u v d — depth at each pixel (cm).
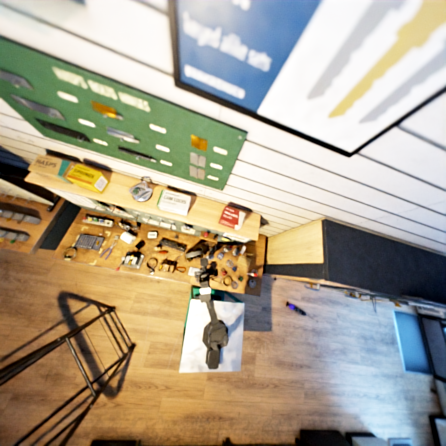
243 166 63.3
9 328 144.1
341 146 45.6
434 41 25.0
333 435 176.4
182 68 35.1
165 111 45.0
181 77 36.8
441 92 30.2
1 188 89.7
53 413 134.7
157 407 152.4
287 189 72.3
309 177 61.8
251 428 165.7
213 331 76.7
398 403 214.8
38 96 48.7
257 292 130.0
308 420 181.2
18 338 143.5
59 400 137.9
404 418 210.3
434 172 48.5
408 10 22.9
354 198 68.9
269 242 153.2
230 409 166.3
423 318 268.8
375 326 244.8
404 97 32.3
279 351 197.2
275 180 67.8
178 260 122.2
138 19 29.7
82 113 51.7
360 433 189.6
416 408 219.1
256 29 27.5
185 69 35.2
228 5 25.6
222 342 76.5
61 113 53.5
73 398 126.5
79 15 30.8
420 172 49.5
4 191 95.0
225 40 29.6
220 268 128.6
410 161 46.6
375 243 93.9
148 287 183.0
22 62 39.9
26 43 37.1
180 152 60.3
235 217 89.0
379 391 213.4
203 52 31.8
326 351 212.4
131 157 69.8
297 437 173.4
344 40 26.7
